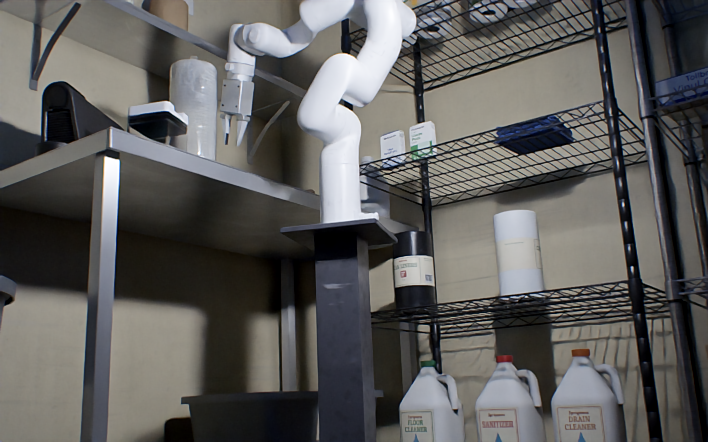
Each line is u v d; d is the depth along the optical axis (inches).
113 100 87.88
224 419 78.33
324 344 62.14
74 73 84.01
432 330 89.34
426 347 91.40
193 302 92.44
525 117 89.03
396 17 65.31
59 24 81.09
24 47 79.34
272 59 114.67
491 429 70.20
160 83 94.55
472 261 89.76
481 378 86.27
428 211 93.13
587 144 83.74
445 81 96.96
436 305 71.03
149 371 85.08
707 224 74.63
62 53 83.17
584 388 65.17
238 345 97.51
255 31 73.15
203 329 92.99
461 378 87.80
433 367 76.94
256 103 104.11
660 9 80.13
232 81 76.10
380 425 93.31
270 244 95.65
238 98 75.75
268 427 74.61
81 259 80.39
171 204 75.43
